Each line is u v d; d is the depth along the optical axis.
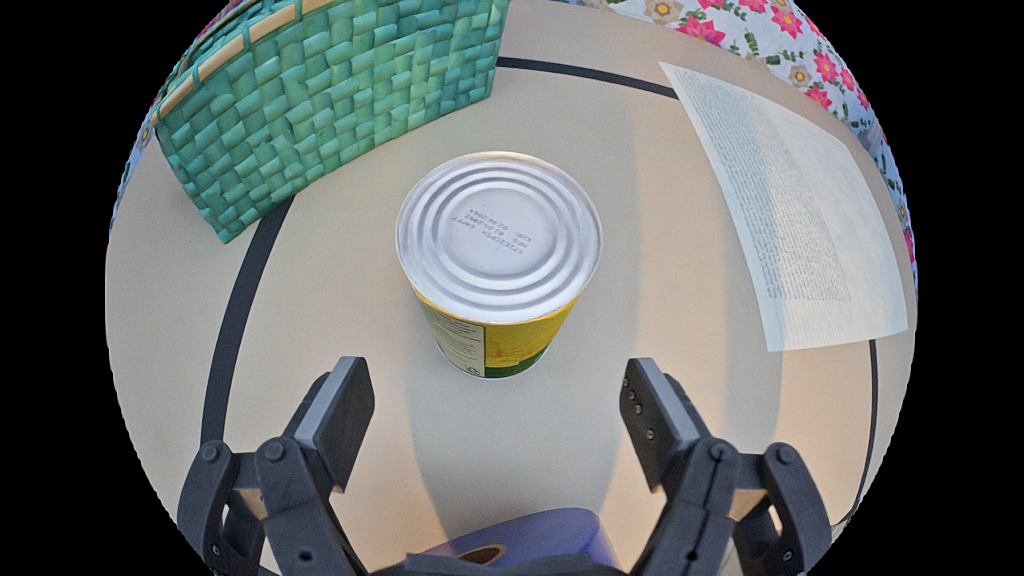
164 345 0.187
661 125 0.315
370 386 0.105
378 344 0.207
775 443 0.063
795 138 0.357
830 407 0.204
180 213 0.239
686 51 0.415
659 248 0.251
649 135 0.305
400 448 0.184
